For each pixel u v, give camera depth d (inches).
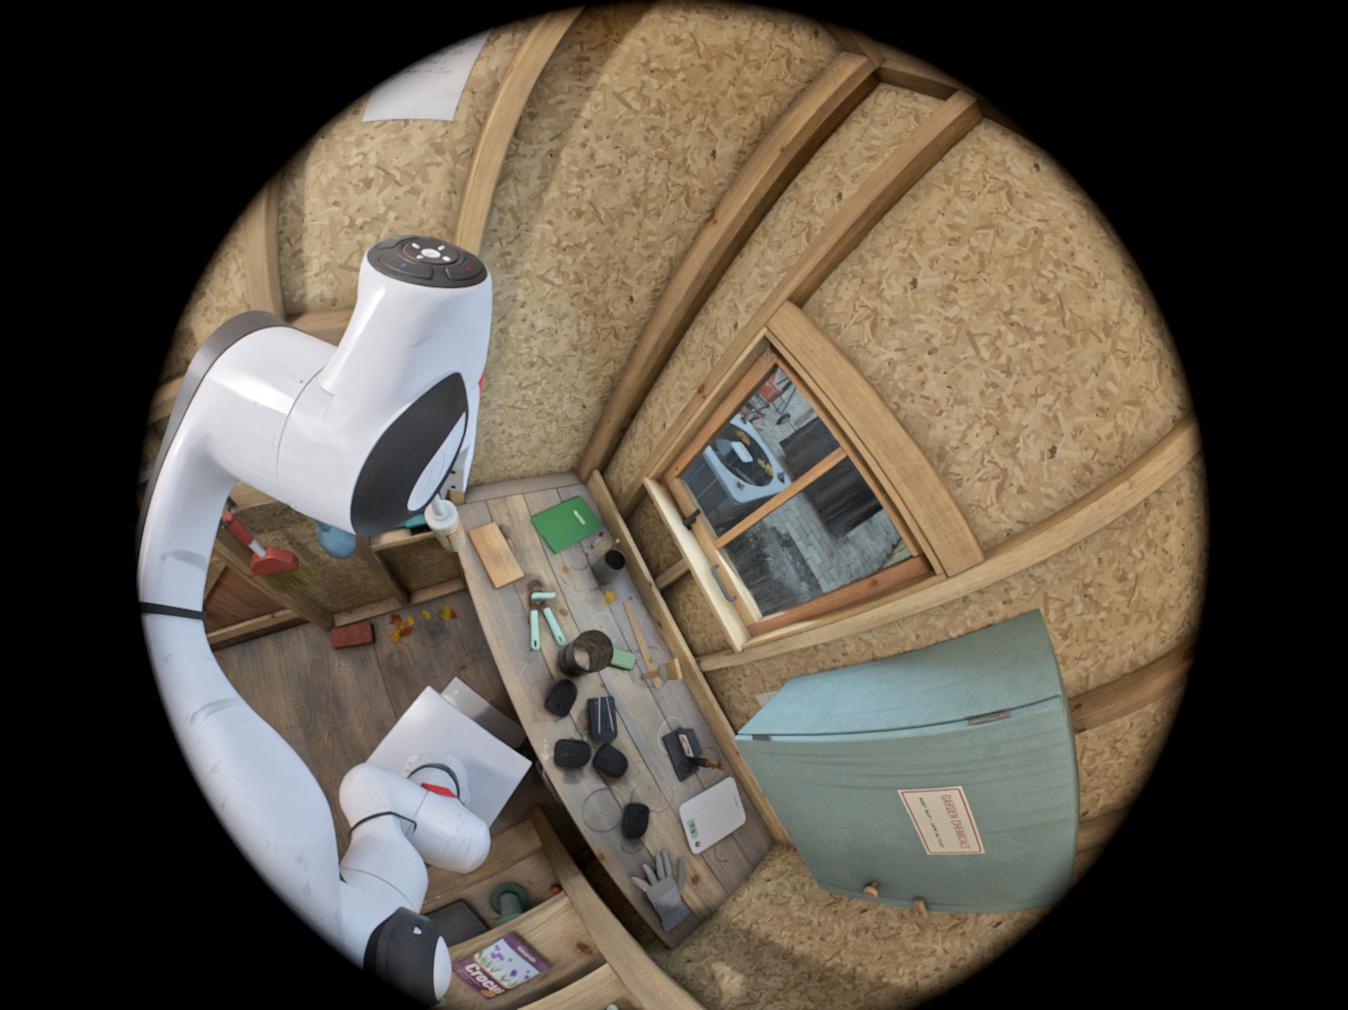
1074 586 11.53
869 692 17.14
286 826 2.01
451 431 6.02
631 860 25.02
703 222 20.21
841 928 15.88
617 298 24.12
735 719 38.28
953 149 8.25
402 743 21.94
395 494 5.15
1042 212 6.53
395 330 4.29
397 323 4.27
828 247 15.96
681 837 28.55
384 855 7.56
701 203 18.51
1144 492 6.49
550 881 28.49
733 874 28.16
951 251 12.21
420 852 10.63
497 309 19.77
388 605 48.31
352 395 4.08
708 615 37.56
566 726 29.62
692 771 32.15
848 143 12.85
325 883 2.03
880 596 20.22
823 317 19.95
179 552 2.12
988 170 7.53
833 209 16.24
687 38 5.91
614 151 12.79
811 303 20.23
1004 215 8.60
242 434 2.99
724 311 25.91
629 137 12.16
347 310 12.66
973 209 9.85
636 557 40.53
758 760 19.73
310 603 33.71
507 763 26.10
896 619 19.08
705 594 32.62
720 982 14.18
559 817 46.83
